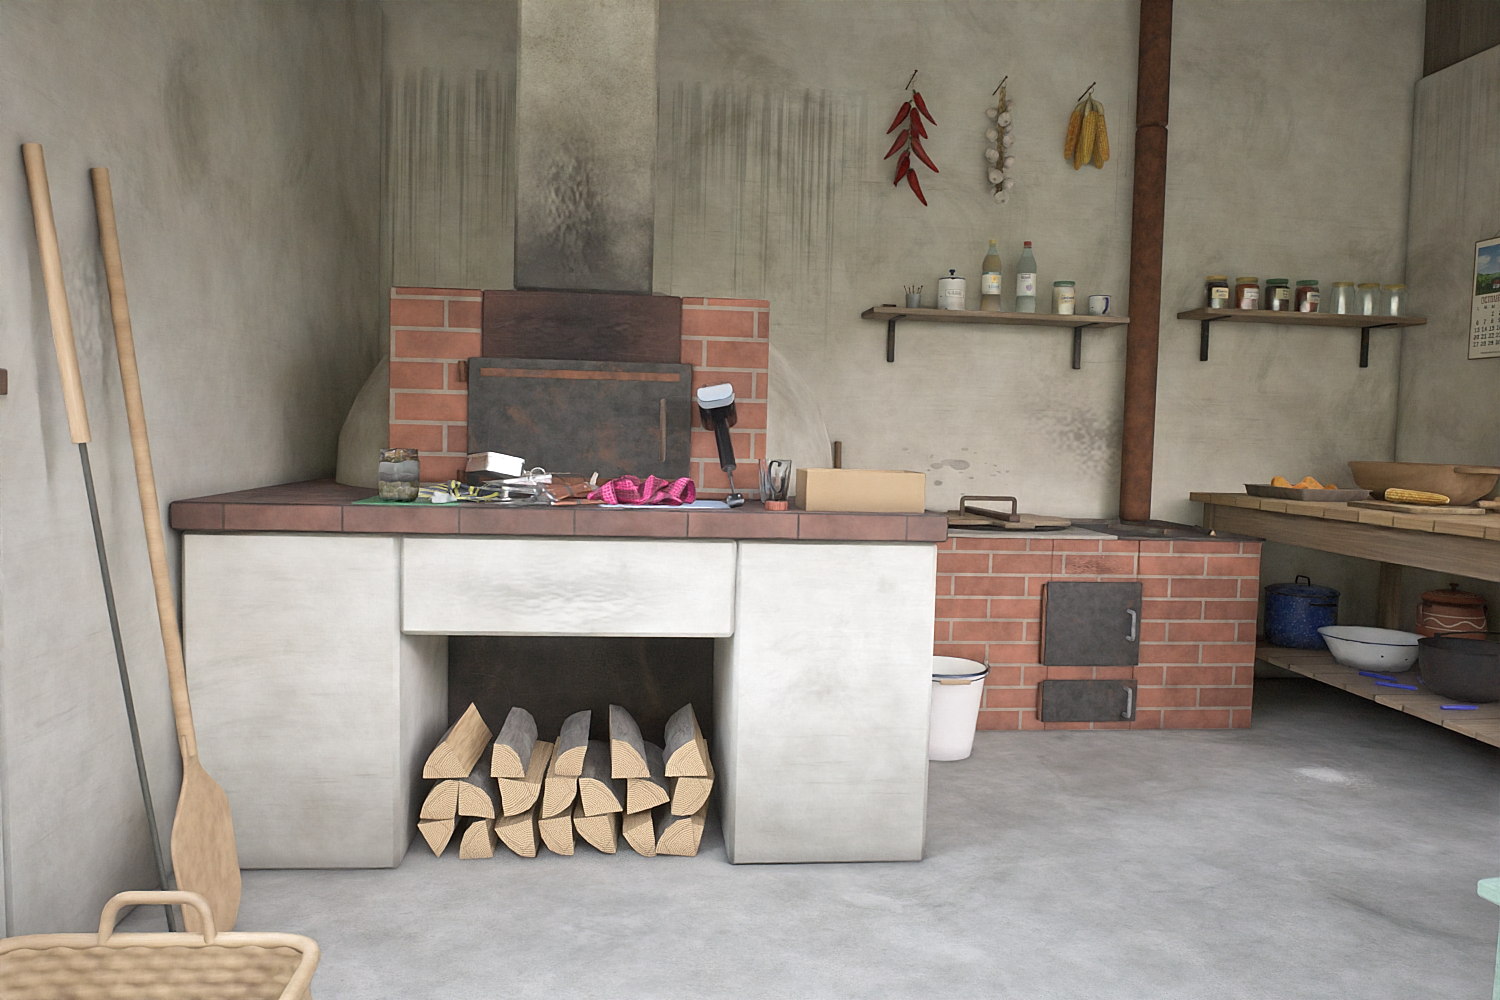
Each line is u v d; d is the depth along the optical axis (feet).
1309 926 7.178
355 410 9.952
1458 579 13.669
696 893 7.509
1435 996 6.261
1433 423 14.163
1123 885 7.807
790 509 8.088
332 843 7.669
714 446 8.909
